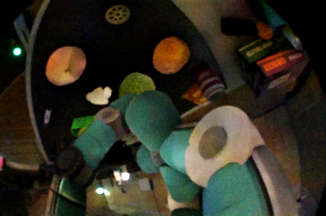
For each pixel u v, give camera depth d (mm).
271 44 94
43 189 13176
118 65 229
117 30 140
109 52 186
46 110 248
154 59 203
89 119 385
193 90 397
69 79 147
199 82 255
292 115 2735
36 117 260
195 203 51
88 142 51
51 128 360
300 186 2013
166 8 104
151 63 249
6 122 688
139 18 123
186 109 571
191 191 52
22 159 1963
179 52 166
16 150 1419
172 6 99
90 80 243
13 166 2079
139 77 251
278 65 113
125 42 173
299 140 2396
